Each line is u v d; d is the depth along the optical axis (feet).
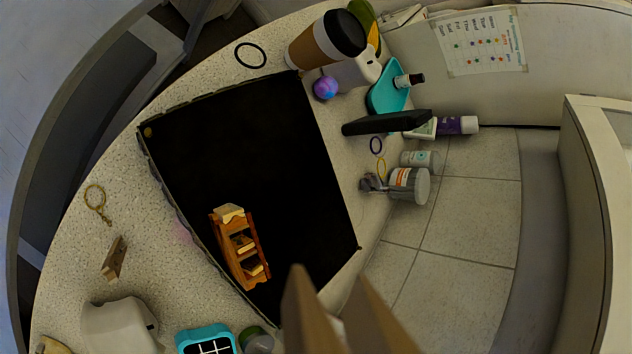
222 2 2.181
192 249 0.639
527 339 0.442
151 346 0.331
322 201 0.917
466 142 1.537
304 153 0.832
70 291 0.290
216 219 0.530
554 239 0.641
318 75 0.980
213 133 0.586
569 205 0.611
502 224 0.947
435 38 1.179
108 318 0.300
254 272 0.558
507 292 0.688
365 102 1.259
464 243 1.054
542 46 0.613
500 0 0.810
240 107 0.637
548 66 0.674
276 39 0.796
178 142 0.515
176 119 0.503
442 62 1.308
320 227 0.920
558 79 0.664
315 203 0.890
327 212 0.944
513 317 0.586
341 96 1.103
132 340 0.301
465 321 0.746
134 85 1.795
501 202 1.032
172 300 0.573
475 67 1.149
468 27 0.939
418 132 1.533
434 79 1.477
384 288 1.182
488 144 1.367
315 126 0.861
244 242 0.575
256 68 0.750
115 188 0.453
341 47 0.620
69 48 0.336
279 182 0.763
